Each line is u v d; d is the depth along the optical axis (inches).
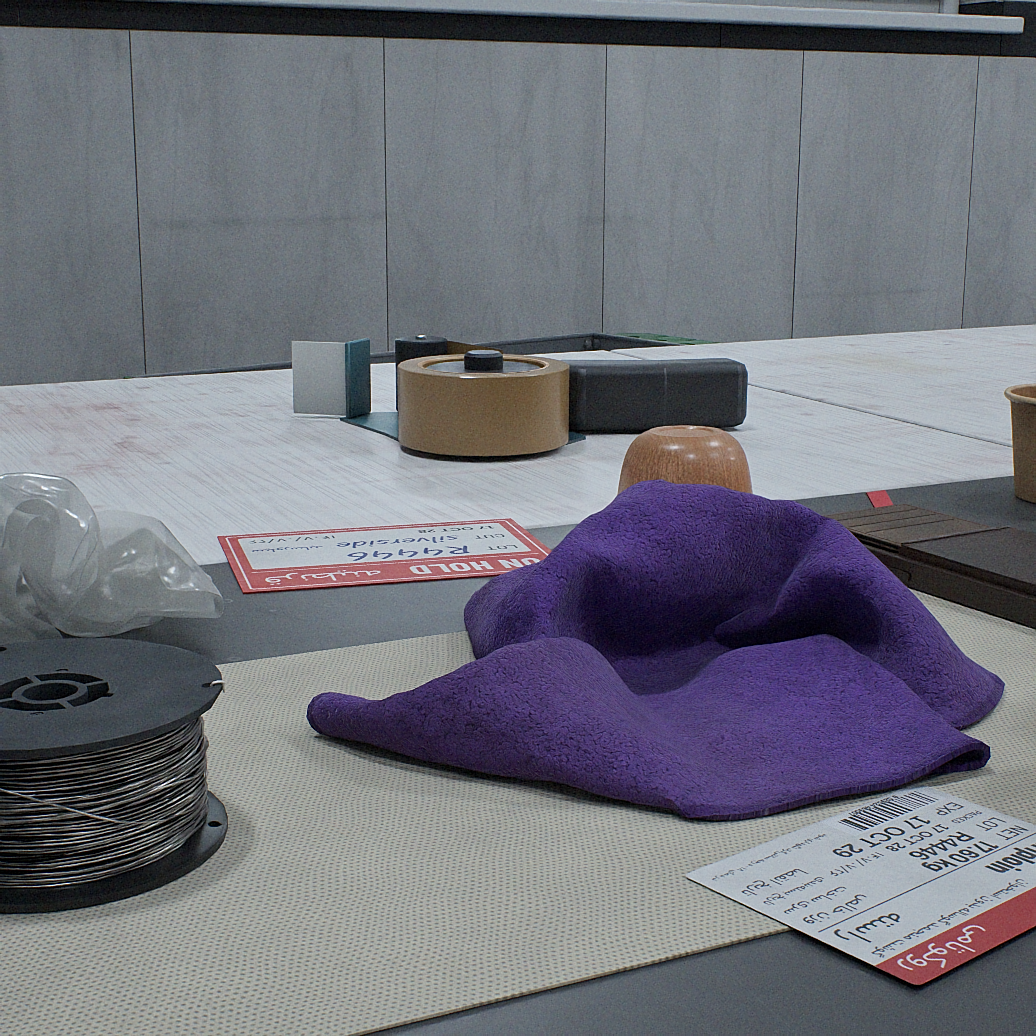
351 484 36.43
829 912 16.28
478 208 107.42
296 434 42.48
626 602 22.34
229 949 15.55
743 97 114.42
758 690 21.67
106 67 95.42
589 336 88.42
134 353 99.51
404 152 104.43
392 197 104.69
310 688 22.88
